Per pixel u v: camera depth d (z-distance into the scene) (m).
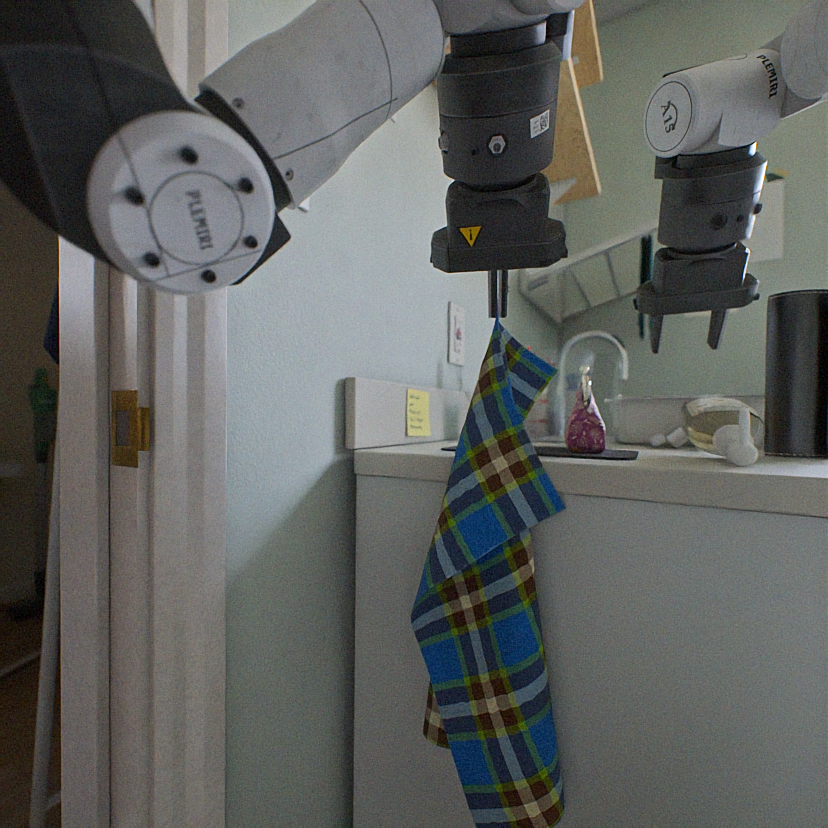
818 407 0.483
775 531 0.334
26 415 2.173
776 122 0.397
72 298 0.363
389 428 0.591
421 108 0.689
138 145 0.156
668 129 0.399
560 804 0.390
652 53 1.532
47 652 0.758
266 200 0.202
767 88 0.378
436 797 0.479
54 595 0.751
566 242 1.680
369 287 0.574
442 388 0.779
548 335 1.548
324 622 0.507
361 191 0.554
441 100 0.311
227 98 0.211
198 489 0.349
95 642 0.330
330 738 0.521
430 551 0.428
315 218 0.481
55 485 0.730
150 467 0.326
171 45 0.326
